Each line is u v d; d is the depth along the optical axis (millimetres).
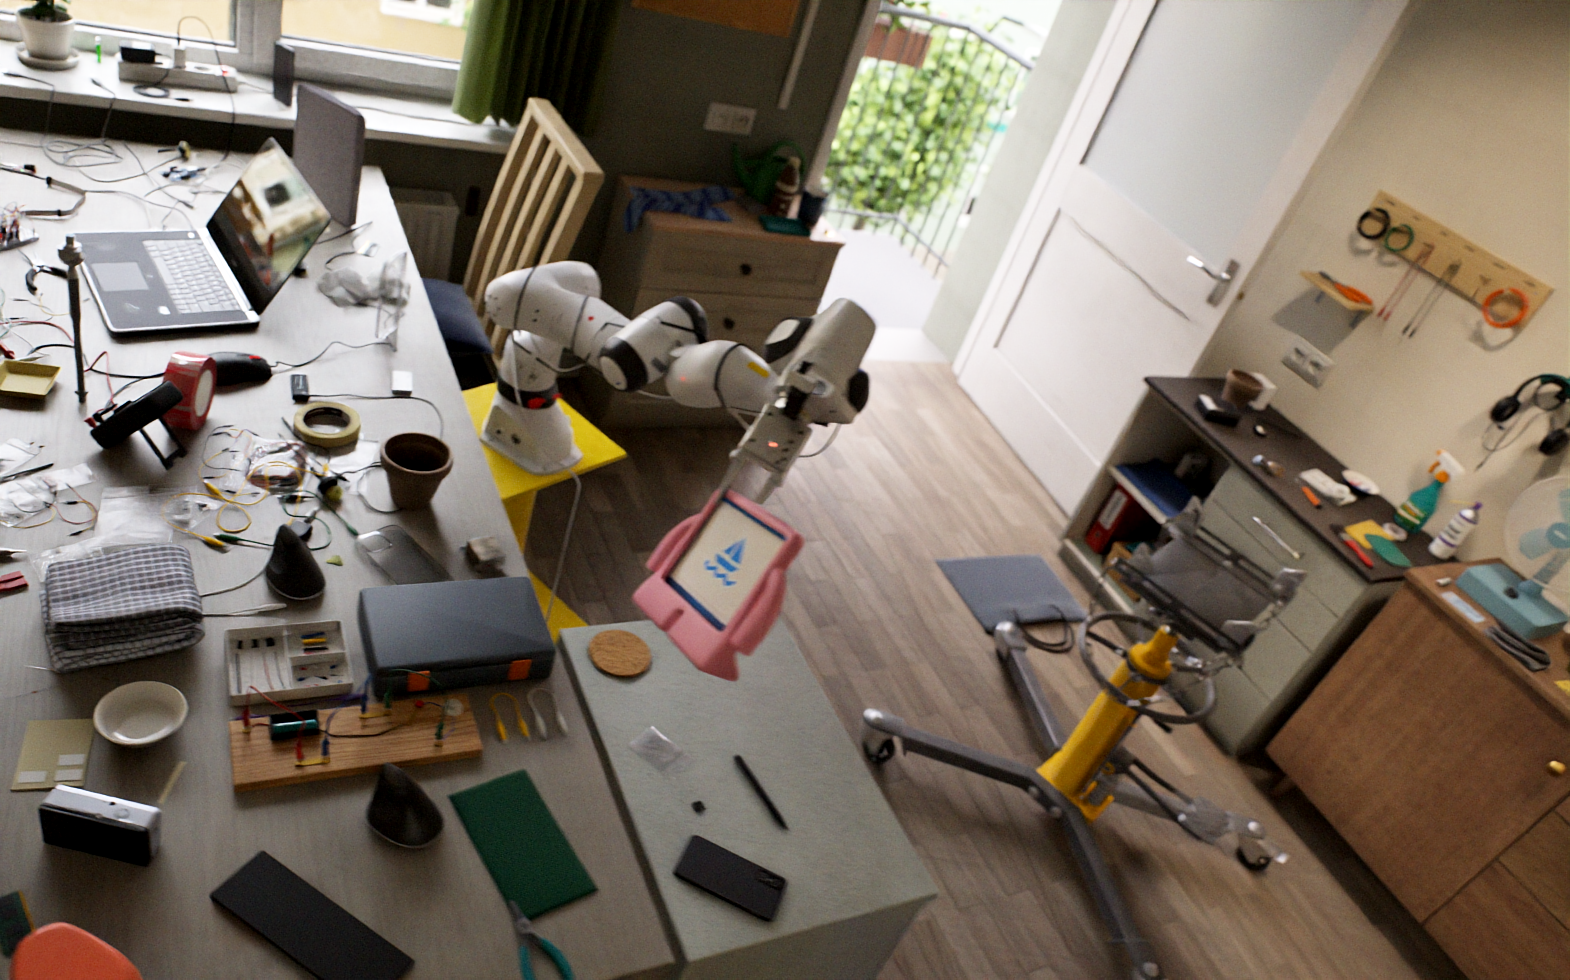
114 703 1298
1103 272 3755
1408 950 2676
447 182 3046
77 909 1119
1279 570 2884
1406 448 3011
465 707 1463
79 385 1713
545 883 1304
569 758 1468
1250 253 3188
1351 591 2707
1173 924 2523
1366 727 2683
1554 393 2680
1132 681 2390
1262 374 3405
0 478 1555
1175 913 2551
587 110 3002
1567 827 2293
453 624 1519
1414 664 2574
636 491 3246
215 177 2461
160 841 1194
